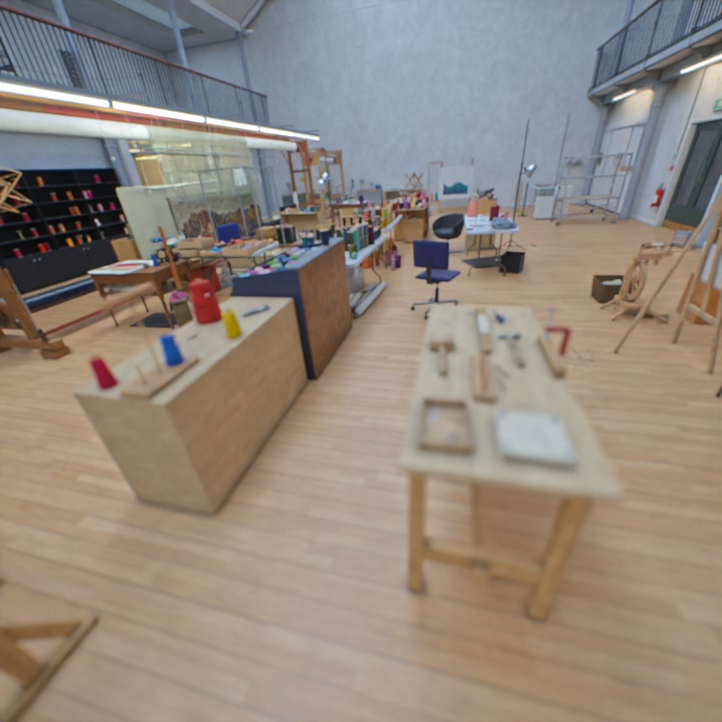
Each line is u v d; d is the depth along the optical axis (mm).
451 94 11908
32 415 2893
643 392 2613
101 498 2067
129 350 3914
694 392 2572
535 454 988
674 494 1831
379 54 11845
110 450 1829
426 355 1609
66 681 1306
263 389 2329
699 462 2004
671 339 3299
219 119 5909
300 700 1214
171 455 1706
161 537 1812
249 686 1257
